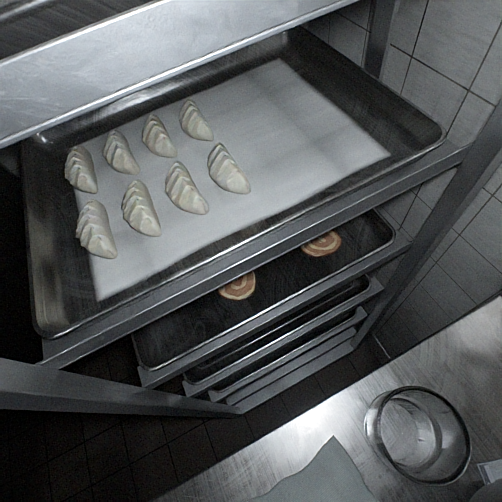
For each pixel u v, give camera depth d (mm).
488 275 471
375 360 1138
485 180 319
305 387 1125
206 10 110
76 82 109
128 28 104
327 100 391
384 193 289
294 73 432
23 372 223
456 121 400
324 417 385
